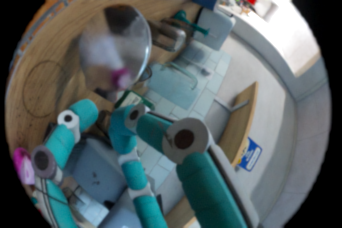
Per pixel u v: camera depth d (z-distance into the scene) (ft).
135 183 0.188
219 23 1.257
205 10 1.183
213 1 0.712
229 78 2.063
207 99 1.832
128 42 0.326
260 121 1.860
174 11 0.844
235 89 2.000
